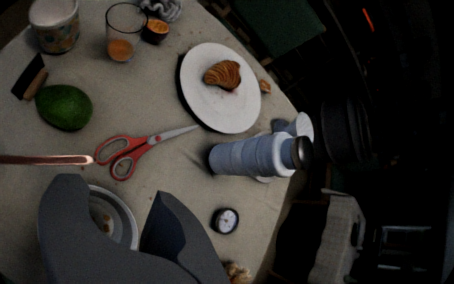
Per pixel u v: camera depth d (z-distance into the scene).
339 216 1.100
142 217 0.274
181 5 0.368
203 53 0.389
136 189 0.277
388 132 2.364
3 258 0.097
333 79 1.886
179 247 0.082
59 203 0.055
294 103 2.120
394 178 3.473
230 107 0.427
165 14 0.333
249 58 0.516
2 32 0.408
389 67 1.577
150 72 0.321
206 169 0.370
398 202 4.119
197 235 0.087
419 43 1.183
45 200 0.051
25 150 0.169
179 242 0.084
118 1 0.283
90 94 0.247
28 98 0.169
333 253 0.962
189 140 0.356
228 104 0.424
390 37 1.464
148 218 0.132
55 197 0.057
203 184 0.360
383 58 1.749
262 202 0.460
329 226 1.126
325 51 1.388
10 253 0.112
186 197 0.332
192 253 0.072
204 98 0.384
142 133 0.299
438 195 2.957
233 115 0.426
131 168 0.267
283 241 1.612
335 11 1.466
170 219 0.101
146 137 0.291
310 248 1.991
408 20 1.076
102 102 0.260
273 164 0.229
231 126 0.406
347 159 1.243
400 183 3.453
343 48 1.504
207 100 0.388
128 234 0.215
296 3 0.642
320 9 1.295
